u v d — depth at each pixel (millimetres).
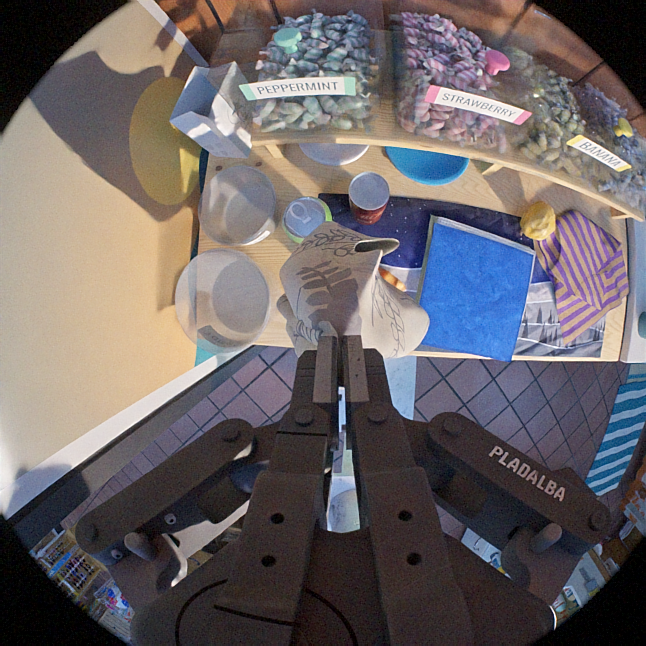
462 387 1417
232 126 380
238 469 67
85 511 1966
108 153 253
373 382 92
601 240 423
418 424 76
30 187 149
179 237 473
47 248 196
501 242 458
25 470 144
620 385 1311
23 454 149
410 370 1413
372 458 62
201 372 600
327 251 218
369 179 359
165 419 462
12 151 104
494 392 1406
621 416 1332
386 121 359
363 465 61
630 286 439
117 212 303
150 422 415
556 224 429
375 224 479
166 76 299
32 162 139
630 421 1330
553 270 448
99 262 286
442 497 69
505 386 1396
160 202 397
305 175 477
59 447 208
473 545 1288
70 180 205
